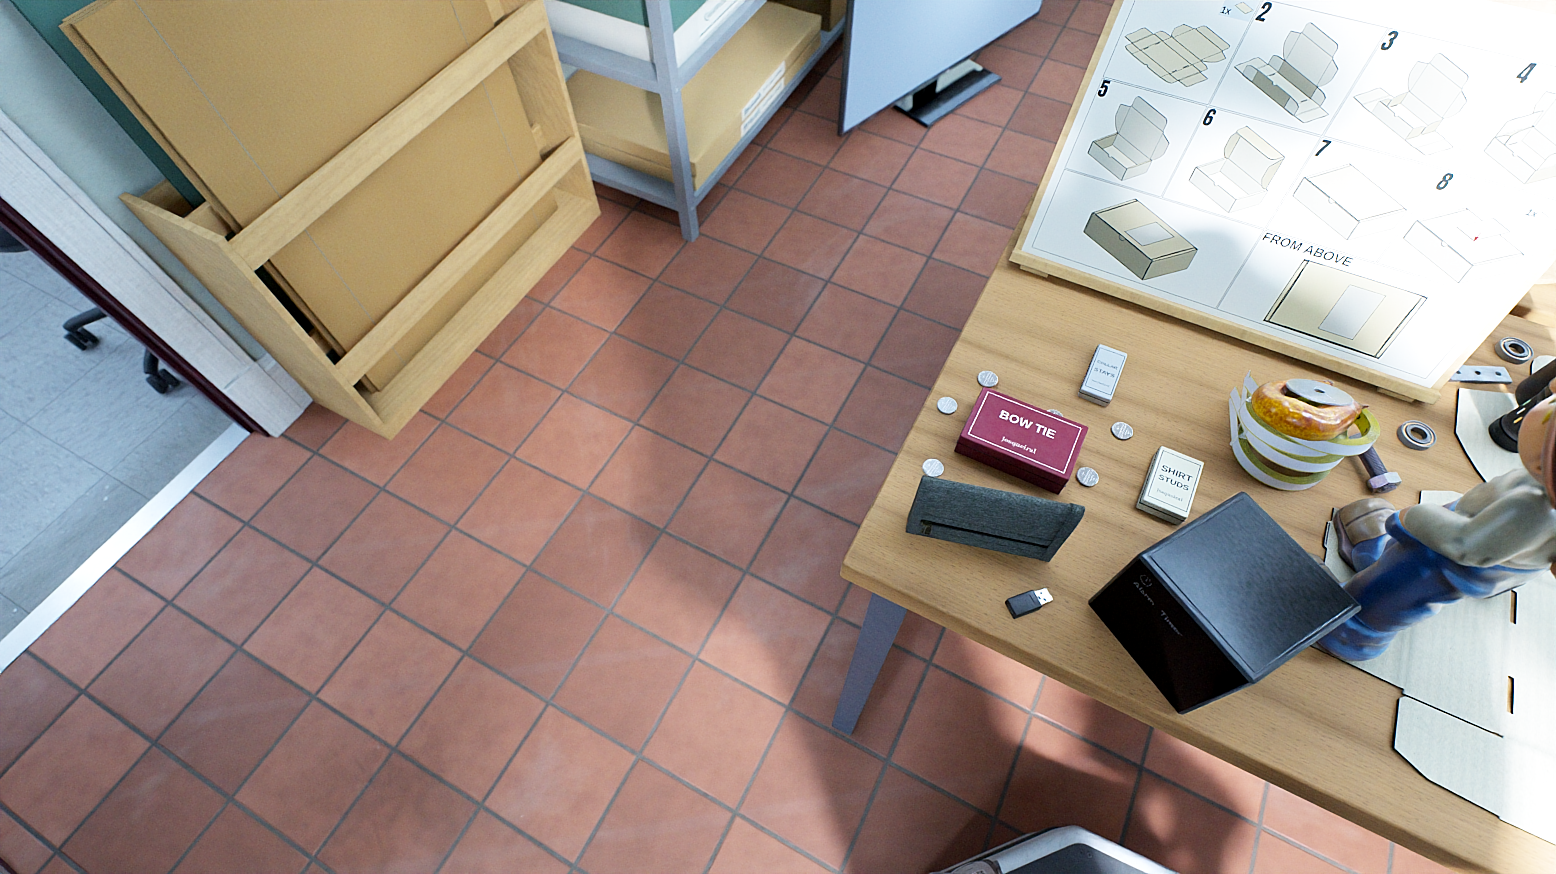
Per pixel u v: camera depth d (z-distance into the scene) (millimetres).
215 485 1691
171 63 1131
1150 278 788
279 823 1333
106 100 1179
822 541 1596
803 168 2211
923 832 1310
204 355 1526
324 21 1307
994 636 627
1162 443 719
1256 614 518
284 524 1638
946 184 2165
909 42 2106
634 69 1701
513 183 1872
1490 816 551
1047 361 771
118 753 1399
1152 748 1374
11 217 1189
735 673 1456
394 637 1504
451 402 1798
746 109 2050
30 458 1735
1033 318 801
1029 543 640
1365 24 618
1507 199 634
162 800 1356
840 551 1584
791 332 1892
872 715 1412
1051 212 797
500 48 1564
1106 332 789
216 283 1396
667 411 1774
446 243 1754
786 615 1514
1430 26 602
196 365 1519
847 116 2132
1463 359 705
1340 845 1289
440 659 1480
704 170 1981
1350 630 576
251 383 1636
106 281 1314
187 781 1372
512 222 1813
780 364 1841
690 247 2051
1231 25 656
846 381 1811
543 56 1724
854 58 1988
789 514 1630
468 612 1528
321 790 1360
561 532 1617
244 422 1733
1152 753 1370
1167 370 763
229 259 1243
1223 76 676
